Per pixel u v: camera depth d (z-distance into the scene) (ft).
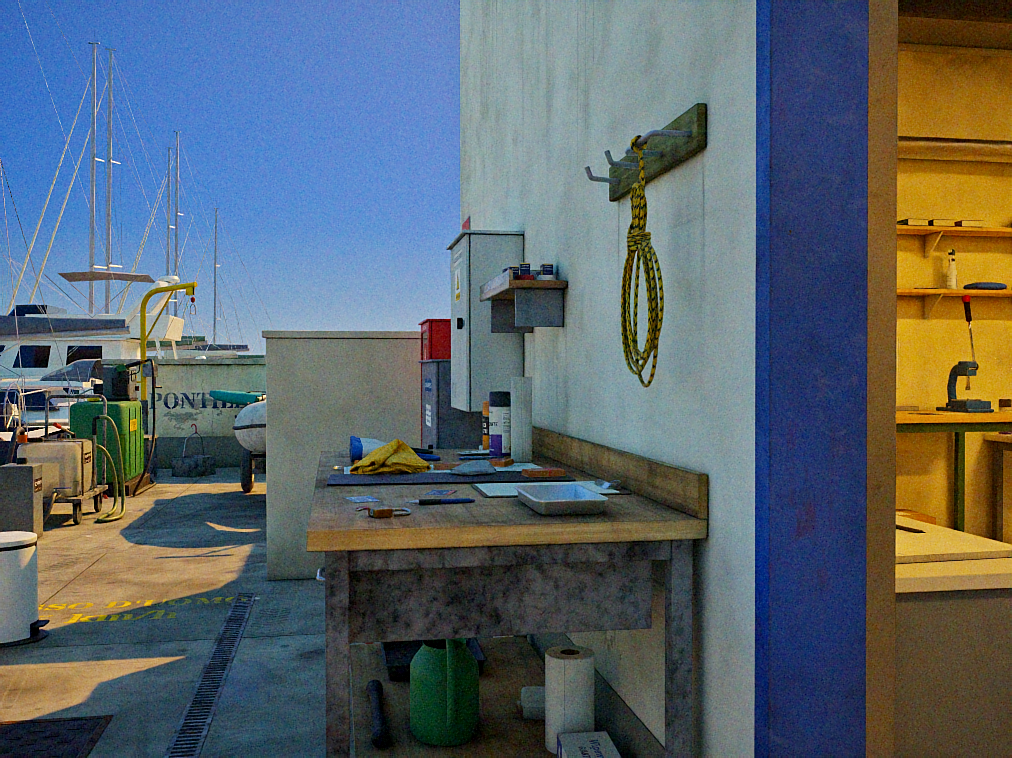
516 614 5.665
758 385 4.907
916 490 17.755
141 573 17.525
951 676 5.647
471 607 5.618
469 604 5.615
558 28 9.334
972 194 17.868
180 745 9.453
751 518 5.042
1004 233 17.528
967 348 17.895
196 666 12.010
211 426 36.598
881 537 4.965
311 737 9.680
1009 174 17.996
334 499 6.485
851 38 4.829
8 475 20.727
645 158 6.531
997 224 17.967
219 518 24.033
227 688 11.177
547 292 9.117
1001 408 17.605
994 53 17.950
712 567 5.567
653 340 5.690
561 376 9.269
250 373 36.821
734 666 5.265
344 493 6.800
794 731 4.829
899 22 16.600
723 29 5.379
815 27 4.795
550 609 5.700
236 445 36.759
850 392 4.855
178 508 25.788
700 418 5.741
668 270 6.282
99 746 9.447
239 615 14.470
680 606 5.661
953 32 17.096
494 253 11.015
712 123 5.541
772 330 4.778
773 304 4.777
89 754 9.259
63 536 21.442
